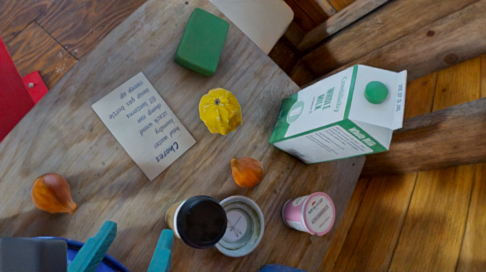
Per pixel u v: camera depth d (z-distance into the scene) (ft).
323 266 2.452
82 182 1.280
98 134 1.357
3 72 1.569
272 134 1.801
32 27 3.562
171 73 1.597
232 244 1.532
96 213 1.282
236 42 1.841
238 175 1.537
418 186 2.225
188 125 1.586
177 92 1.592
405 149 2.205
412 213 2.101
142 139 1.450
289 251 1.724
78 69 1.364
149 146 1.460
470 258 1.487
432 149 2.038
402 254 1.927
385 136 1.336
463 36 2.468
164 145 1.497
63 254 0.398
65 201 1.111
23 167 1.165
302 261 1.754
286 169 1.828
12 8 3.452
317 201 1.602
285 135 1.659
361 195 2.706
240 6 3.681
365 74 1.364
